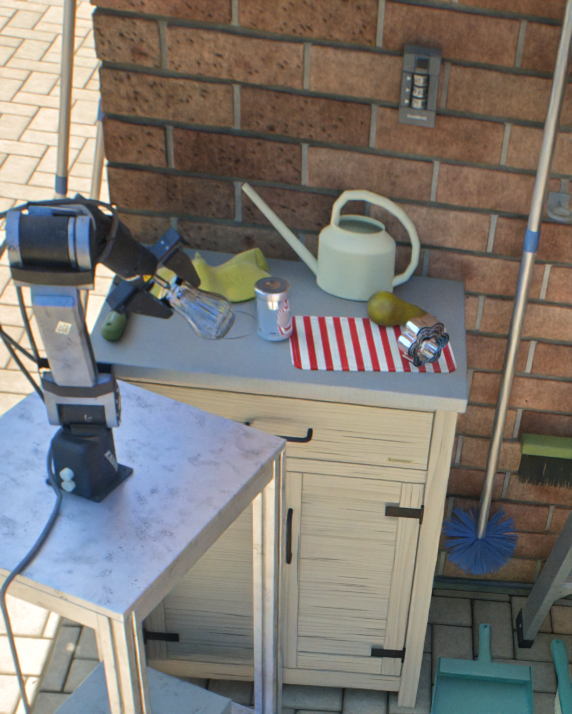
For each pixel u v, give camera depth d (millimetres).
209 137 2002
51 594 1492
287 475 2045
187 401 1924
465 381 1960
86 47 4916
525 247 2032
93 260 1330
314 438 1989
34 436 1688
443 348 2020
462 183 2078
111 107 1962
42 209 1323
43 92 4518
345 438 1992
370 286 2078
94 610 1476
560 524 2677
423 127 2003
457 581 2794
